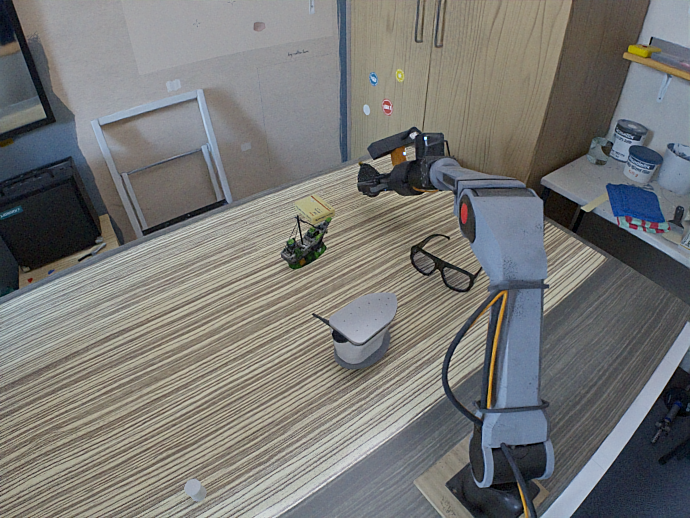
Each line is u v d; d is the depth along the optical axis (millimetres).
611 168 1194
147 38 1090
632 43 1101
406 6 1202
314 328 731
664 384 618
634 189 1037
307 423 591
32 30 882
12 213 947
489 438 399
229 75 1319
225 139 1449
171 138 1319
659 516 1008
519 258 387
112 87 1108
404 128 1473
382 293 679
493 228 403
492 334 384
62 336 708
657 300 767
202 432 576
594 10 866
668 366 646
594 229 1568
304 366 669
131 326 731
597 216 1533
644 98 1191
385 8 1279
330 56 1512
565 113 1059
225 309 766
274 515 488
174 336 715
